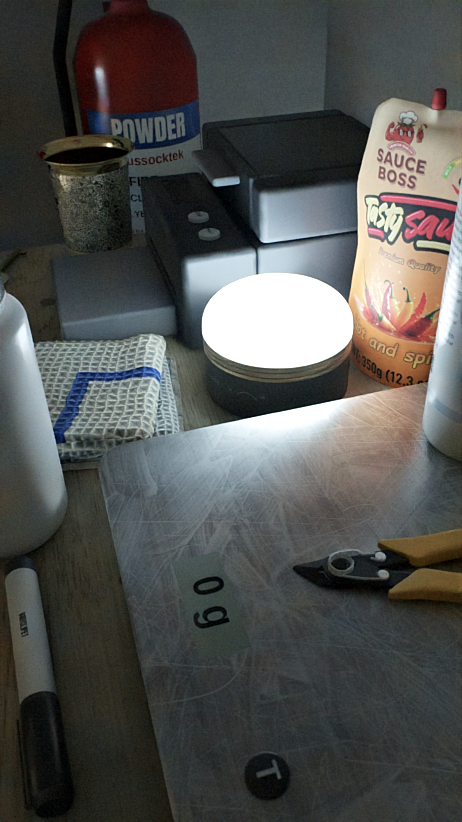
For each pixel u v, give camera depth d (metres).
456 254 0.365
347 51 0.928
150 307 0.585
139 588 0.354
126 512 0.396
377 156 0.479
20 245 1.033
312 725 0.294
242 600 0.346
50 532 0.411
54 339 0.607
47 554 0.413
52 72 0.916
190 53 0.821
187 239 0.557
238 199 0.580
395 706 0.300
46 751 0.301
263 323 0.475
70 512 0.440
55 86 0.926
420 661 0.317
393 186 0.474
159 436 0.450
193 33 0.934
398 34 0.796
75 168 0.639
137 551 0.373
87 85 0.810
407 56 0.786
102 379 0.510
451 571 0.357
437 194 0.453
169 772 0.281
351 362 0.566
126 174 0.674
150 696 0.307
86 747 0.321
